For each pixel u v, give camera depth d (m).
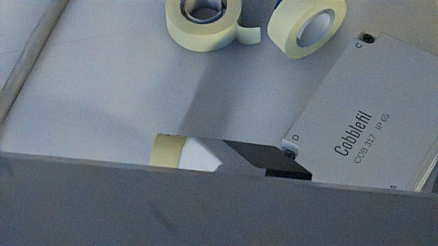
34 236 0.095
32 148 0.772
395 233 0.115
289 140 0.696
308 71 0.796
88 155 0.765
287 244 0.106
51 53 0.822
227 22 0.804
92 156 0.764
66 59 0.817
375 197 0.127
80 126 0.780
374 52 0.733
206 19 0.807
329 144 0.692
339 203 0.122
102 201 0.107
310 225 0.112
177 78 0.800
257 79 0.795
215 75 0.799
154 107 0.786
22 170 0.111
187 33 0.801
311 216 0.115
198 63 0.807
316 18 0.801
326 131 0.698
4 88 0.791
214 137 0.767
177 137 0.712
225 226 0.107
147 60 0.812
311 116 0.706
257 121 0.773
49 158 0.118
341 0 0.781
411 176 0.674
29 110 0.792
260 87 0.790
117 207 0.106
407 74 0.721
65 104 0.793
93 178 0.113
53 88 0.802
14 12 0.849
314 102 0.712
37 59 0.819
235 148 0.174
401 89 0.714
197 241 0.102
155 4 0.844
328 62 0.800
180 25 0.806
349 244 0.109
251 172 0.160
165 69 0.806
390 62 0.727
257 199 0.117
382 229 0.116
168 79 0.800
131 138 0.771
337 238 0.110
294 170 0.168
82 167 0.116
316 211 0.117
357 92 0.715
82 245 0.095
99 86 0.800
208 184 0.119
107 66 0.811
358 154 0.686
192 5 0.832
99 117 0.784
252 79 0.795
